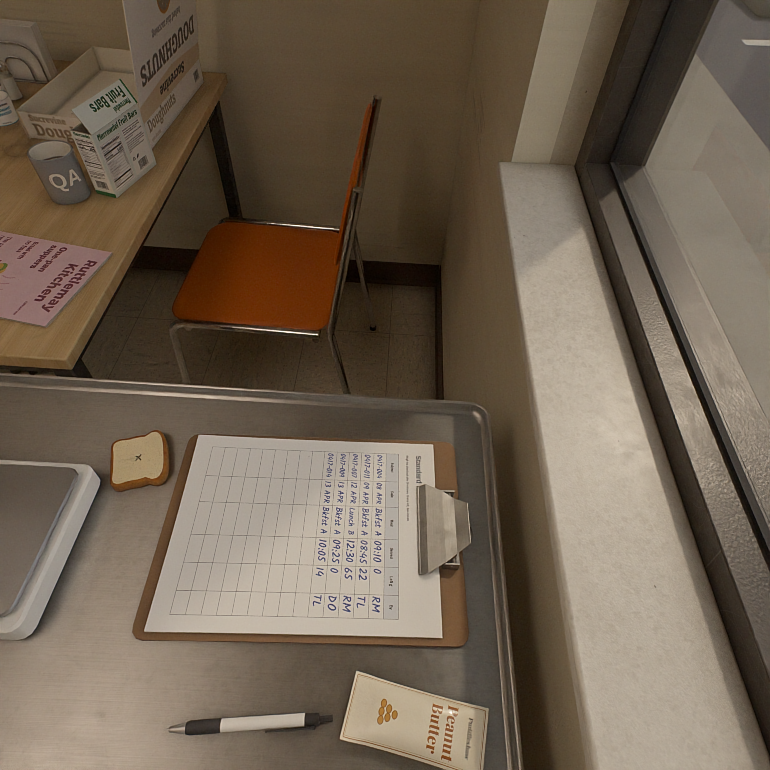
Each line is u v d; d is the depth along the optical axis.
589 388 0.575
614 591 0.441
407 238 1.984
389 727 0.456
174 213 1.954
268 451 0.634
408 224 1.938
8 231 1.068
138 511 0.589
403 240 1.992
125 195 1.162
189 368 1.830
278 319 1.387
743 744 0.380
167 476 0.615
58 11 1.489
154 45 1.206
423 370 1.863
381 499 0.602
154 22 1.185
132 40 1.109
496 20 1.118
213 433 0.655
